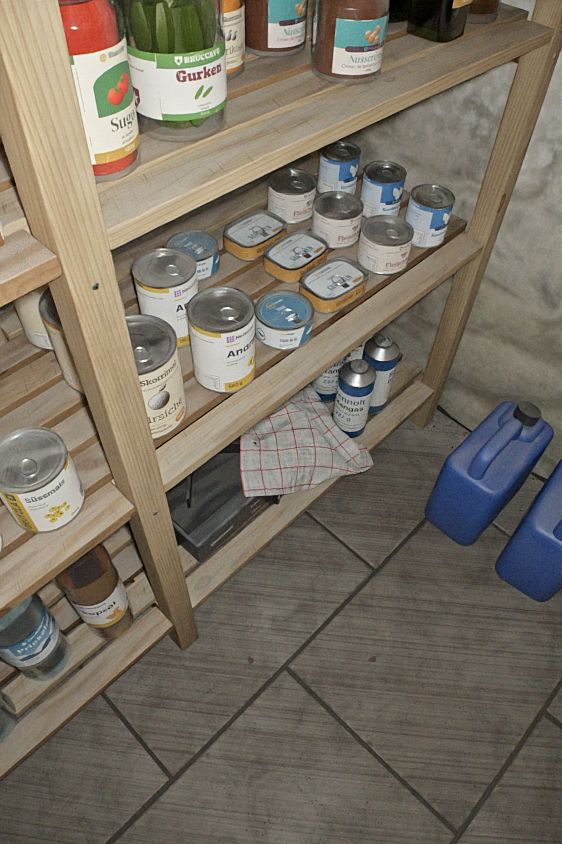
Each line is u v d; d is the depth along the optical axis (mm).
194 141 518
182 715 1020
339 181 1059
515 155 893
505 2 851
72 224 403
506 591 1181
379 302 914
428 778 970
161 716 1017
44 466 611
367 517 1276
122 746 986
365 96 589
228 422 759
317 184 1101
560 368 1160
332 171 1047
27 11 304
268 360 830
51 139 357
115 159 458
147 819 921
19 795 933
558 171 946
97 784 949
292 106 577
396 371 1352
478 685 1066
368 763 983
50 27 317
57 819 915
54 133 356
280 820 927
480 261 1048
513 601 1168
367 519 1273
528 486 1340
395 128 1112
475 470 1079
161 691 1043
